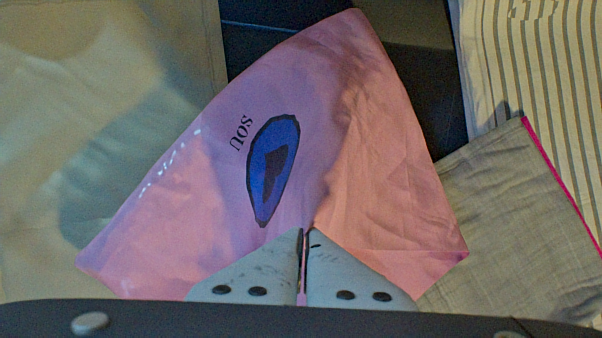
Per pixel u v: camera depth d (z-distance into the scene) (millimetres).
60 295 298
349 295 94
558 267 328
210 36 315
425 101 335
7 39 298
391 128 277
